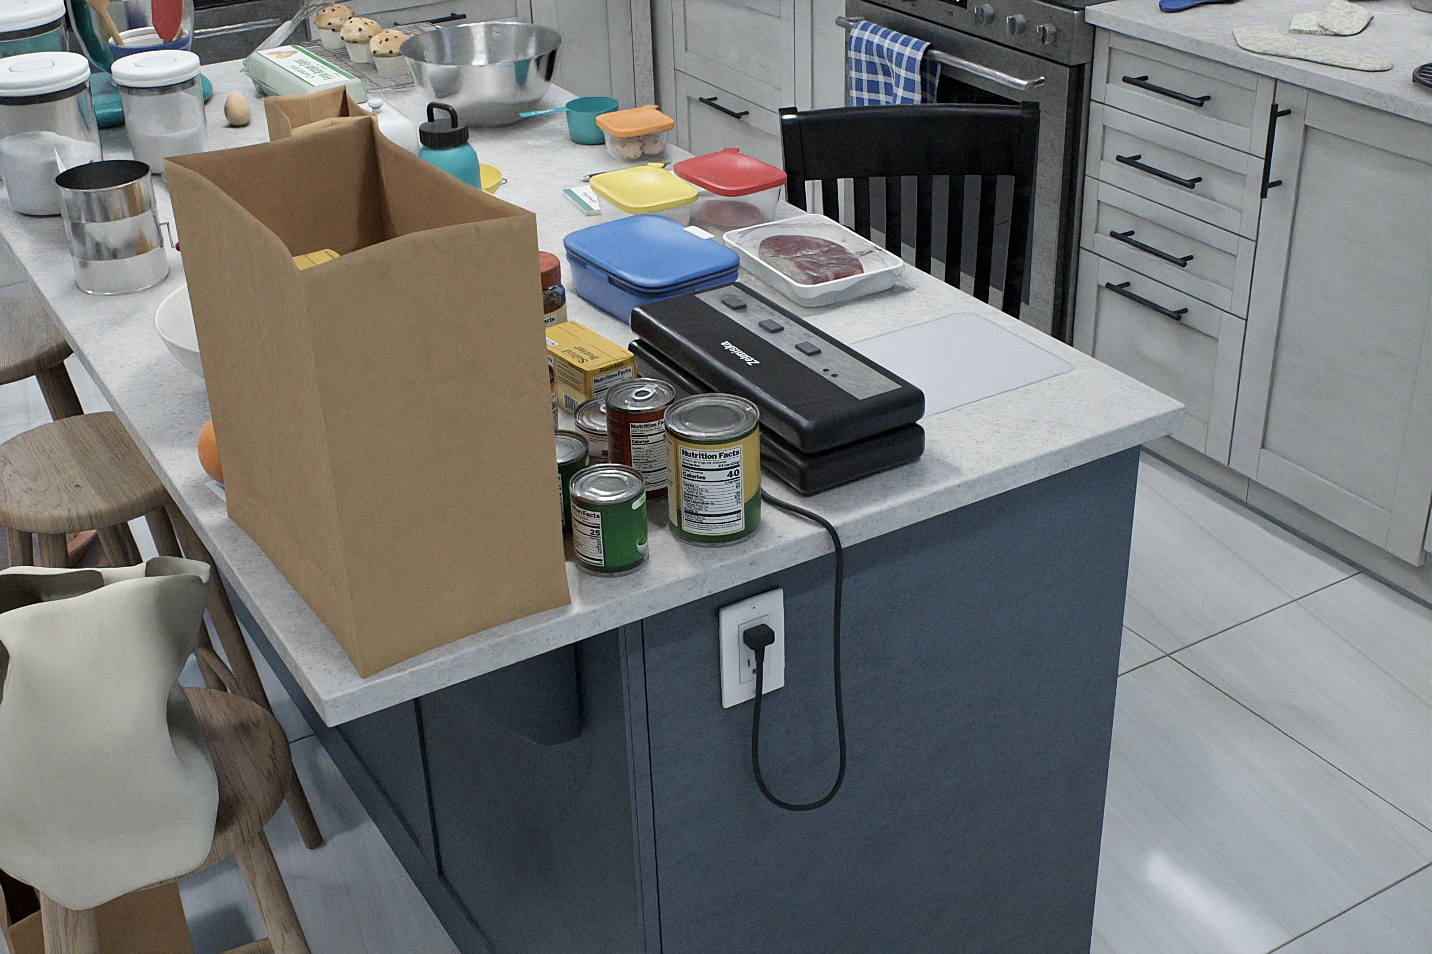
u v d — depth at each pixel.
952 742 1.892
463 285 1.357
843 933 1.928
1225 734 2.805
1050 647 1.914
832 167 2.886
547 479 1.460
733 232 2.217
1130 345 3.518
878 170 2.893
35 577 1.724
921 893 1.972
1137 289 3.444
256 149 1.533
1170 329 3.404
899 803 1.887
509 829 2.075
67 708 1.543
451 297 1.358
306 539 1.503
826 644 1.728
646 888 1.735
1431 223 2.806
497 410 1.416
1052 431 1.778
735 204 2.365
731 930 1.828
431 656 1.457
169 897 2.084
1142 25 3.193
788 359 1.762
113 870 1.593
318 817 2.696
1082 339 3.631
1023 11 3.430
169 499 2.308
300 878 2.573
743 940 1.845
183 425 1.855
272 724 1.824
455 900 2.376
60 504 2.262
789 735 1.754
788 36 4.287
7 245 2.382
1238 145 3.110
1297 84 2.919
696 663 1.647
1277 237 3.089
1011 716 1.928
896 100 3.706
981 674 1.871
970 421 1.803
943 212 4.253
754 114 4.528
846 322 2.036
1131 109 3.320
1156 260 3.375
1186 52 3.157
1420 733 2.790
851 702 1.782
